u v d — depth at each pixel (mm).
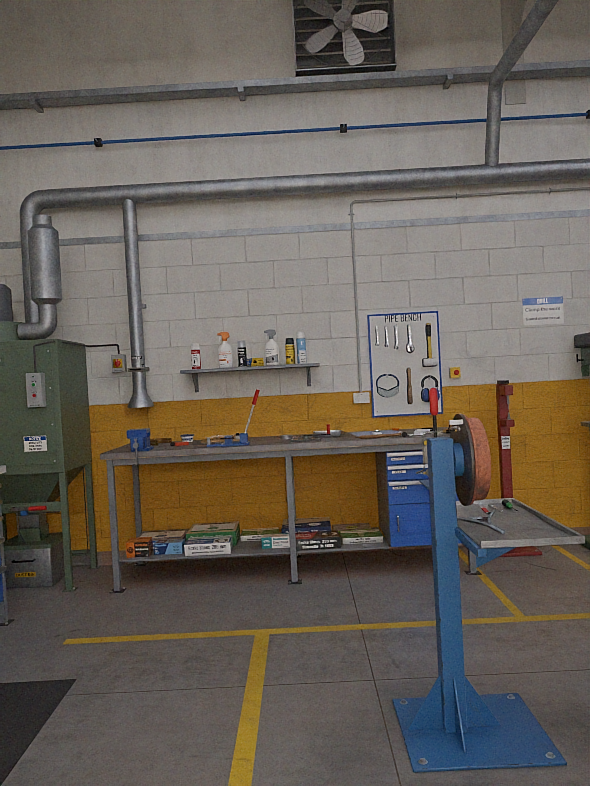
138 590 4426
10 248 5100
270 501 5120
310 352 5096
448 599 2421
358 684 2889
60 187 5091
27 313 4924
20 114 5084
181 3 5057
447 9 5038
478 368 5086
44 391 4449
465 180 4906
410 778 2193
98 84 5074
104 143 5003
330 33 4917
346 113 5060
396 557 4896
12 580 4626
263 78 5061
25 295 4931
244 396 5107
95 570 4984
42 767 2375
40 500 4652
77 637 3629
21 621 3937
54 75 5076
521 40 4100
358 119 5060
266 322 5095
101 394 5117
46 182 5092
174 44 5063
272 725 2581
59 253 4657
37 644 3558
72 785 2256
